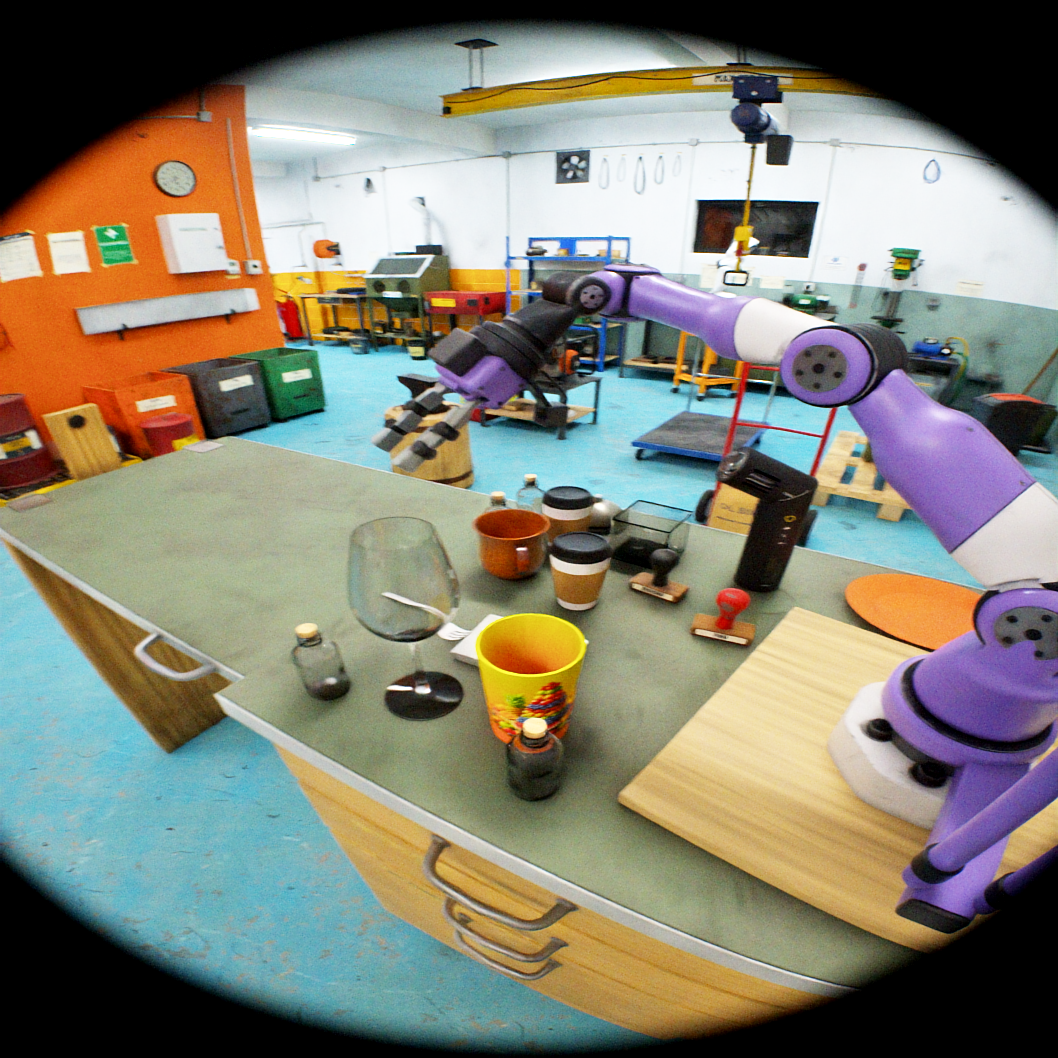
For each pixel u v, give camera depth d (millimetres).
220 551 789
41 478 2912
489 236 6083
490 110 2977
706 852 377
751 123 2281
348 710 506
